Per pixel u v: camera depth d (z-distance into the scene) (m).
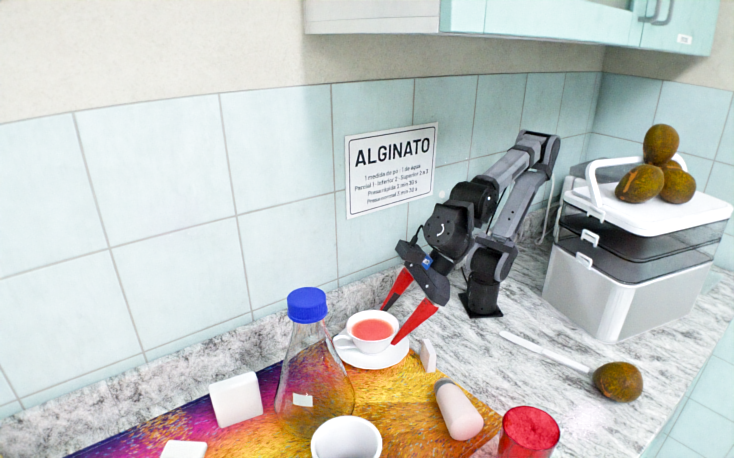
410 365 0.823
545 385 0.776
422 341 0.820
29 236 0.528
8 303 0.539
